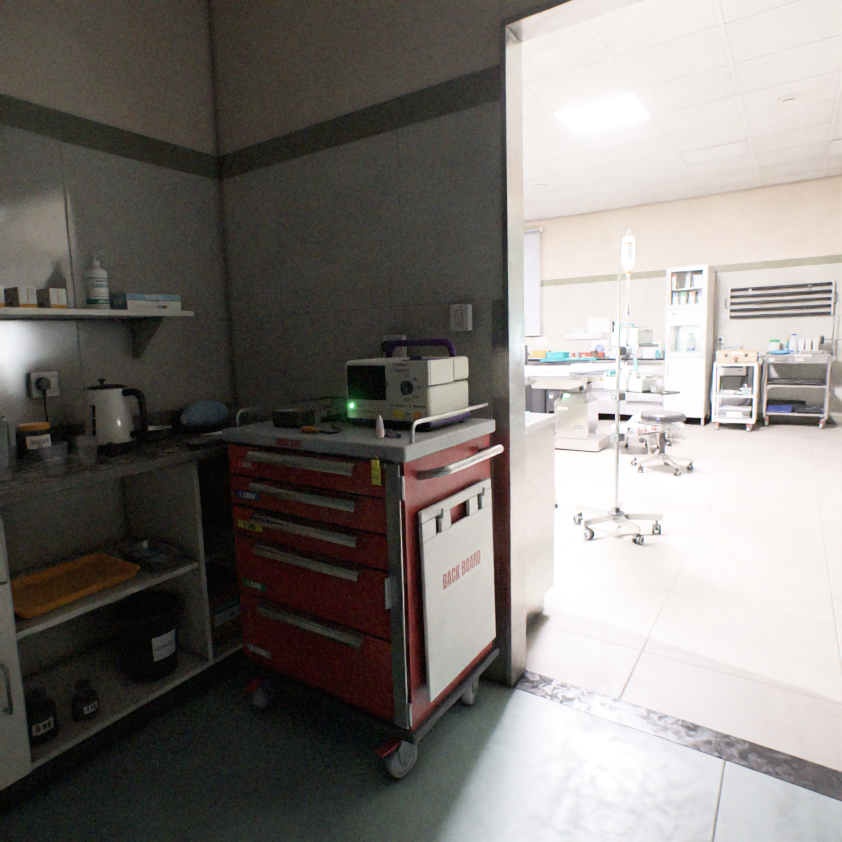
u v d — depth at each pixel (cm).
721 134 504.5
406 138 191.6
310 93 213.4
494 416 185.2
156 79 220.9
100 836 139.6
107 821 143.9
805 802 143.5
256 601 177.1
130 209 214.1
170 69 225.6
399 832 137.9
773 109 451.0
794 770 153.5
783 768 154.3
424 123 187.1
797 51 357.9
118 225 210.6
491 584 178.6
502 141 172.4
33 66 185.5
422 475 144.7
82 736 160.5
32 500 188.6
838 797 144.7
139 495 208.2
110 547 207.7
